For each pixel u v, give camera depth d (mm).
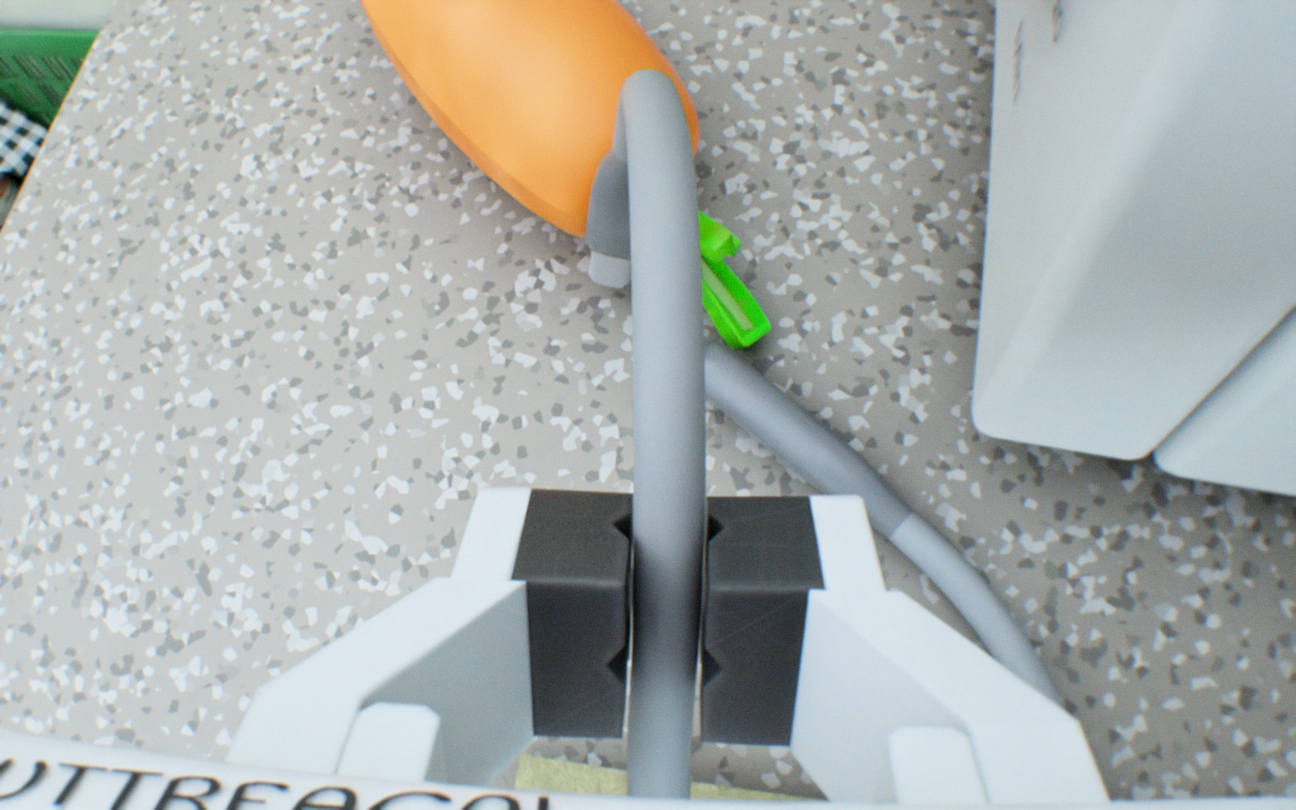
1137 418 149
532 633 92
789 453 183
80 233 244
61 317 235
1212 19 81
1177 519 173
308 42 254
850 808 55
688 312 96
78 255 241
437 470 204
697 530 95
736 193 216
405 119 239
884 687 78
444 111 204
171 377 223
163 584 204
